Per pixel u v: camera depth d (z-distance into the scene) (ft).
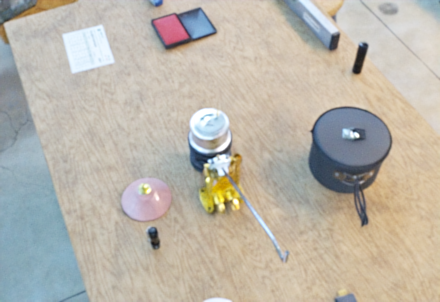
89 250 3.163
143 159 3.565
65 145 3.660
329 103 3.823
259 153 3.566
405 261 3.058
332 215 3.258
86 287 3.023
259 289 2.981
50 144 3.669
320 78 3.979
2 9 7.404
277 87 3.936
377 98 3.838
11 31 4.425
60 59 4.196
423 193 3.334
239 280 3.018
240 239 3.177
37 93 3.974
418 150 3.541
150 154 3.589
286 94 3.890
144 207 3.260
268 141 3.627
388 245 3.123
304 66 4.063
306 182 3.412
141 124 3.756
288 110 3.794
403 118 3.715
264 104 3.836
